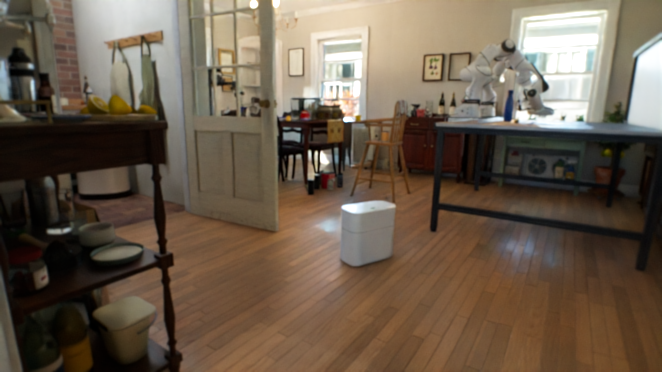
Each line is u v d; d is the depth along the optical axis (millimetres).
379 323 1540
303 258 2198
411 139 4707
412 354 1345
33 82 1229
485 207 3397
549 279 1953
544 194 3958
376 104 5412
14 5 1924
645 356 1328
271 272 2005
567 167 4110
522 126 2258
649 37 3589
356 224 2023
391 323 1541
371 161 4007
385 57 5208
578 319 1575
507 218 2407
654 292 1810
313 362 1297
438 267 2095
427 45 4849
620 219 3062
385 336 1452
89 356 974
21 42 1969
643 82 2827
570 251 2348
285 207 3312
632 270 2067
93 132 835
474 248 2388
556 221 2254
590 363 1294
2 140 697
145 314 1080
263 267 2067
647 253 2028
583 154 3797
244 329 1485
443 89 4832
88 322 1273
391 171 3530
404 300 1729
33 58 2026
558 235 2651
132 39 3329
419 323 1543
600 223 2946
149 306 1124
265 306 1661
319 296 1757
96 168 851
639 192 3393
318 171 4405
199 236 2542
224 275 1960
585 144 3773
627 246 2441
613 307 1671
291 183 4355
